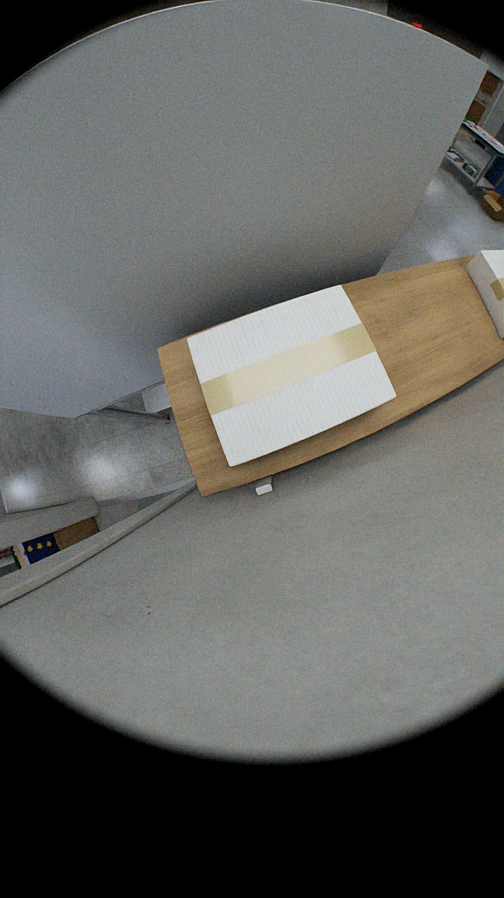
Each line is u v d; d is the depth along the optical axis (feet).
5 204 0.370
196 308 1.556
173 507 1.434
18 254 0.564
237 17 0.169
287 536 0.559
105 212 0.659
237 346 1.157
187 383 1.453
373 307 1.561
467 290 1.611
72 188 0.497
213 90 0.397
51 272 0.745
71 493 4.799
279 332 1.171
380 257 1.723
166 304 1.378
